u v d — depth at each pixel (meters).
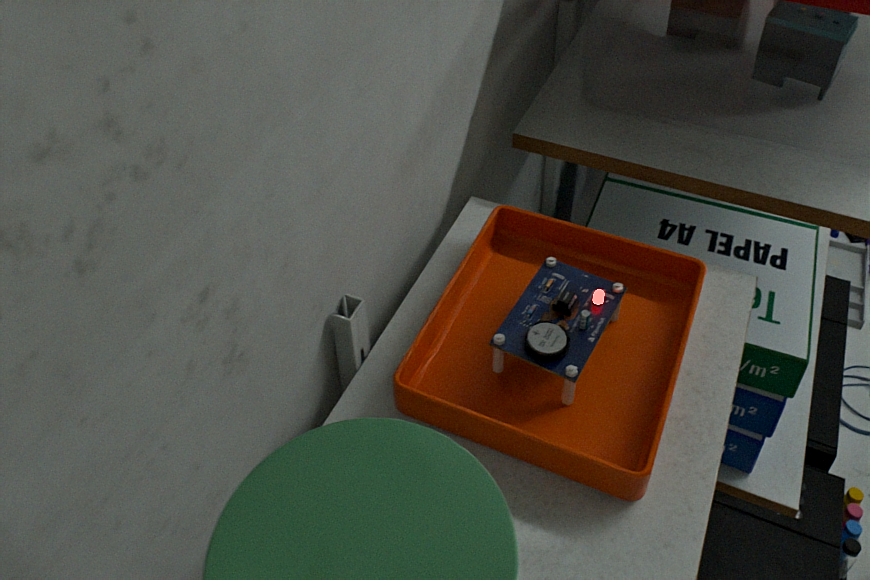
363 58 0.379
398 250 0.486
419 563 0.211
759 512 1.224
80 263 0.242
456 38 0.485
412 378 0.424
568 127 0.608
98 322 0.256
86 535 0.278
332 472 0.232
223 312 0.323
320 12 0.333
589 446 0.394
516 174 0.706
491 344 0.414
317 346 0.414
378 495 0.226
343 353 0.432
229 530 0.219
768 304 0.707
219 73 0.281
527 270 0.488
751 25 0.727
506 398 0.417
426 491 0.227
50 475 0.254
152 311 0.280
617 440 0.397
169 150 0.267
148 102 0.251
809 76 0.616
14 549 0.247
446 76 0.486
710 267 0.492
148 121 0.254
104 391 0.267
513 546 0.214
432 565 0.211
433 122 0.485
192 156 0.279
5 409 0.229
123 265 0.260
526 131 0.605
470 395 0.418
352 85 0.376
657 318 0.457
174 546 0.334
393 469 0.232
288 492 0.227
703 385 0.425
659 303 0.466
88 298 0.249
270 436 0.390
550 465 0.381
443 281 0.486
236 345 0.339
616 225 0.789
